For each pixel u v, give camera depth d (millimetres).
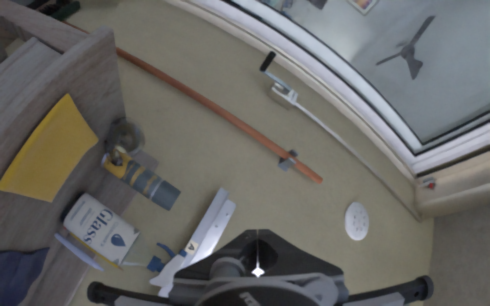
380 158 890
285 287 60
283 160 694
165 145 601
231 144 661
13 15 197
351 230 675
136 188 433
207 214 516
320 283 62
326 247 641
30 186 215
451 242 740
